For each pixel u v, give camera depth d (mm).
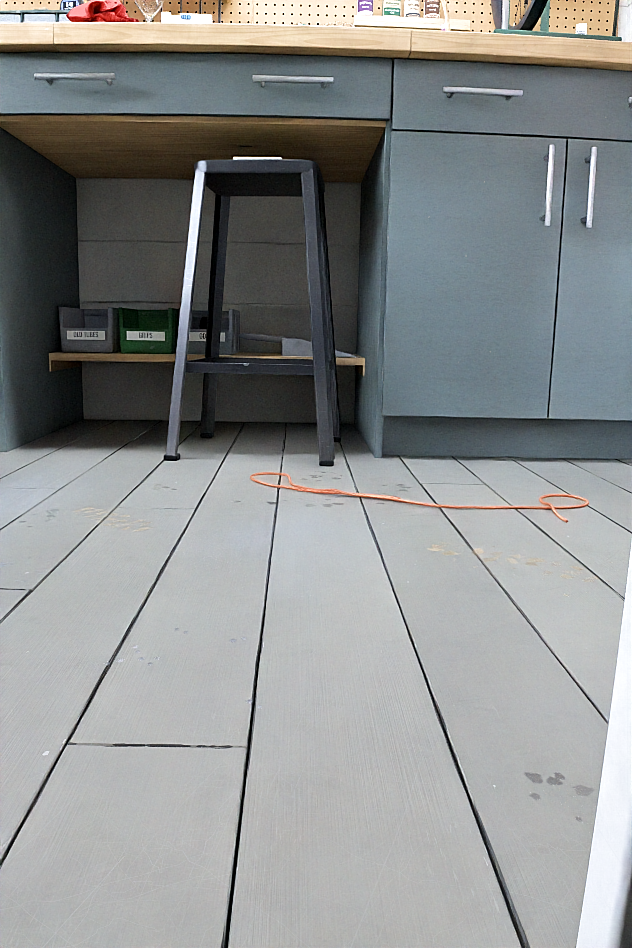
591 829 422
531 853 402
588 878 215
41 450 1690
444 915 356
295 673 616
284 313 2214
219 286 1834
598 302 1597
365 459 1657
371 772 477
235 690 585
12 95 1483
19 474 1412
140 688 584
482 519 1142
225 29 1436
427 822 428
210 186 1650
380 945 337
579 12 2035
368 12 1976
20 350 1723
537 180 1543
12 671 605
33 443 1788
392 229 1557
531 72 1498
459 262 1574
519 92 1465
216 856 395
